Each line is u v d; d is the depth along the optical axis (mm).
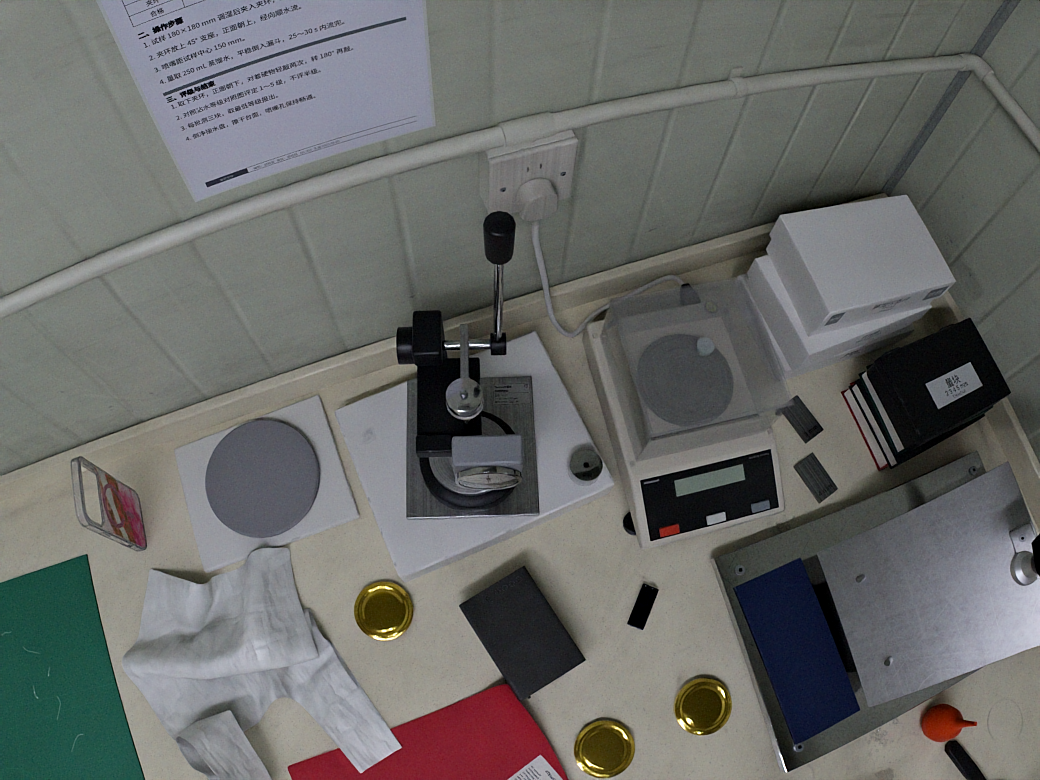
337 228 663
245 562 806
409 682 770
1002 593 620
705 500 816
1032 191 729
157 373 755
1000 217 800
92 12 353
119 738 711
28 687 724
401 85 530
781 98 717
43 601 771
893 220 829
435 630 795
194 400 841
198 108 466
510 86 576
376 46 484
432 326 687
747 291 931
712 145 760
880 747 739
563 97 612
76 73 386
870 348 926
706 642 797
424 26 484
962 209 868
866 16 620
